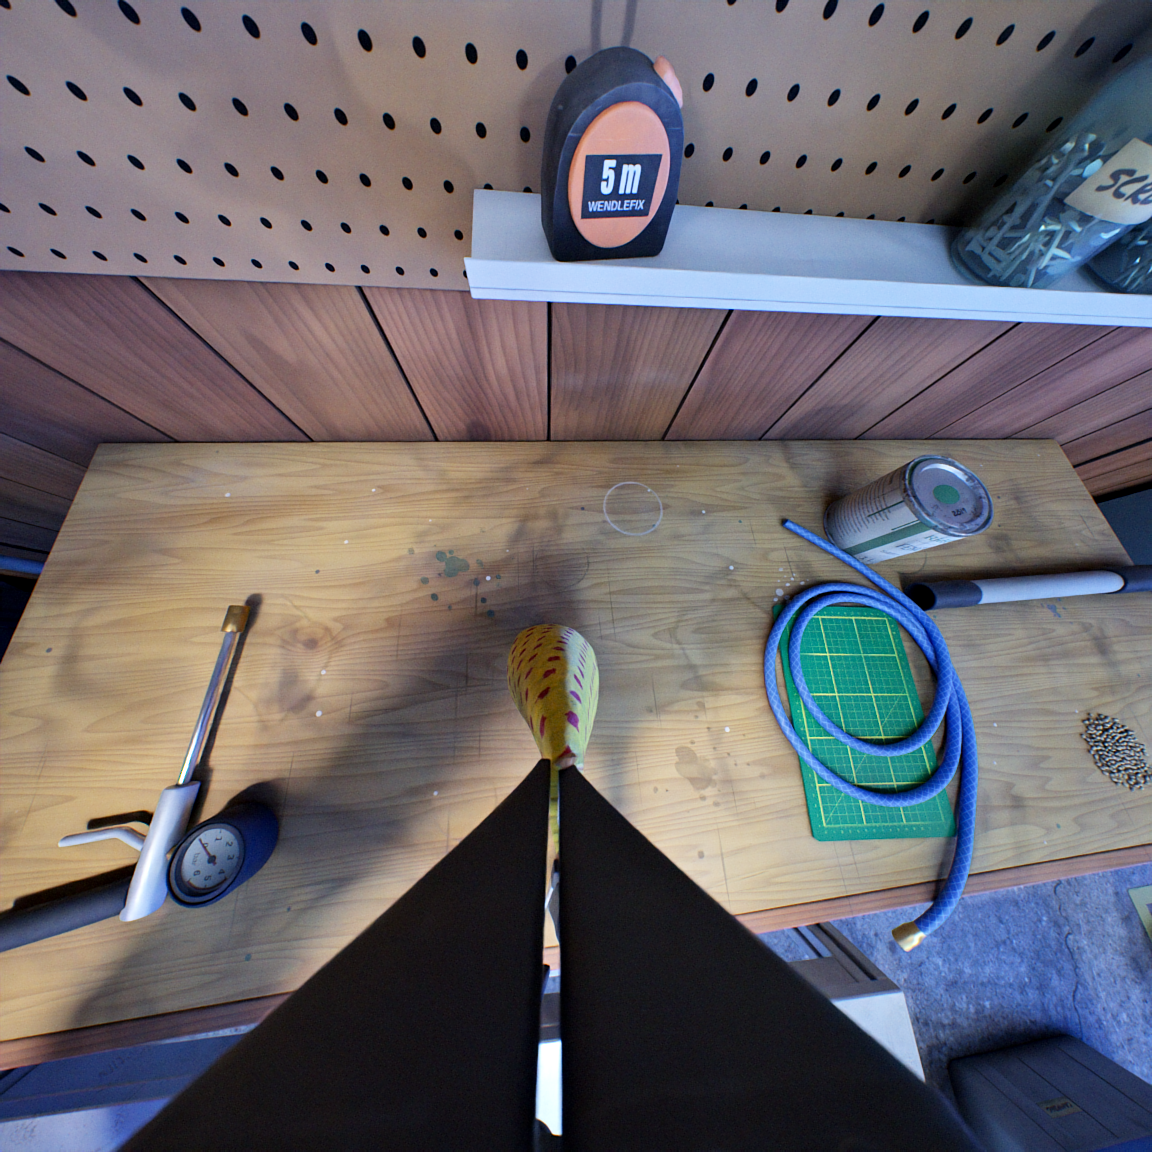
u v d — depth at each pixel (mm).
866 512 432
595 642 414
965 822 377
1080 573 478
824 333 362
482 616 411
